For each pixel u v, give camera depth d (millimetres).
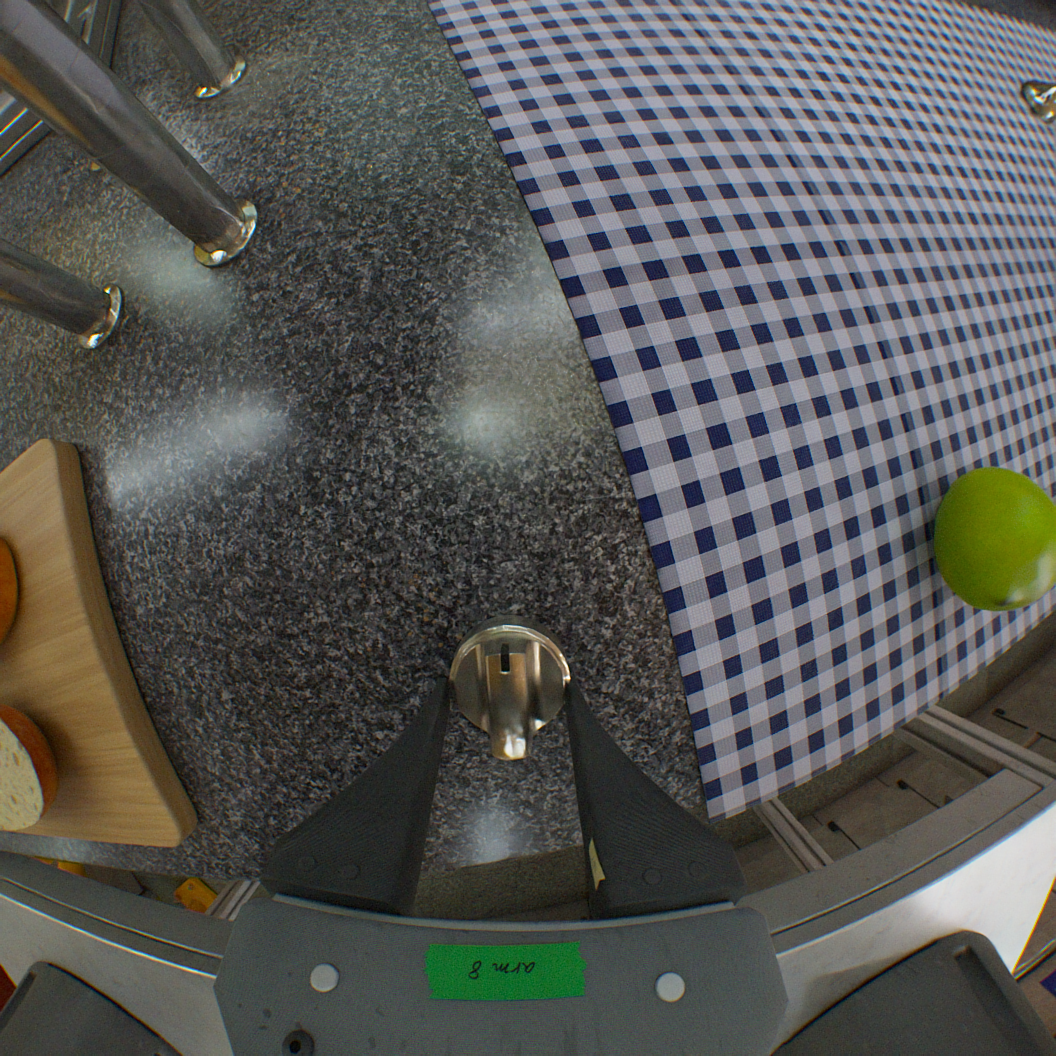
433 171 159
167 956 164
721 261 158
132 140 83
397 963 54
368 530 167
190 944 180
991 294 151
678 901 70
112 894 207
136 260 164
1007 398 154
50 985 150
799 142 152
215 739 173
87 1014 146
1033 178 143
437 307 162
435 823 172
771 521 162
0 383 169
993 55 136
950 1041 92
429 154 159
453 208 160
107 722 155
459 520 166
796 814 1054
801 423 160
